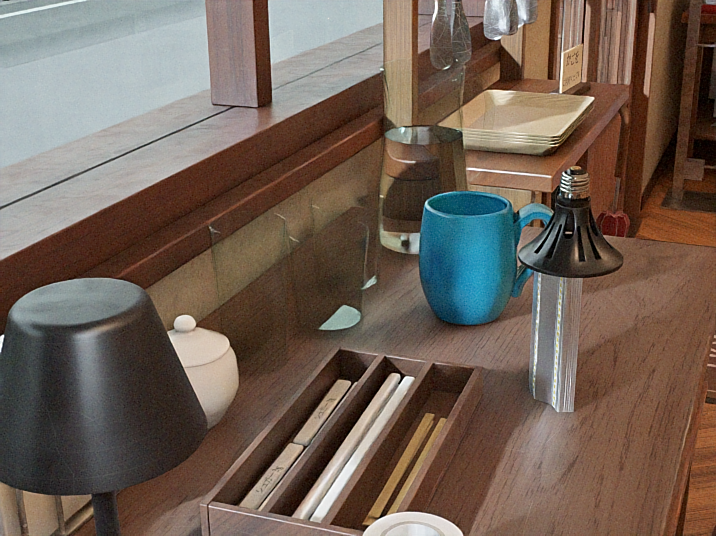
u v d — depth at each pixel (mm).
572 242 776
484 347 919
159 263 861
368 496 699
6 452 412
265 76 1164
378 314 989
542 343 810
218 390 772
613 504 694
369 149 1360
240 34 1136
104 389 405
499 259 930
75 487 405
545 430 785
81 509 691
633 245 1153
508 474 730
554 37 2249
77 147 1013
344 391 830
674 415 802
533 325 824
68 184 897
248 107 1164
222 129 1071
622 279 1061
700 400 1763
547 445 765
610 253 785
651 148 4224
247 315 992
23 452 408
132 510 696
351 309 1001
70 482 404
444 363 825
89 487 405
